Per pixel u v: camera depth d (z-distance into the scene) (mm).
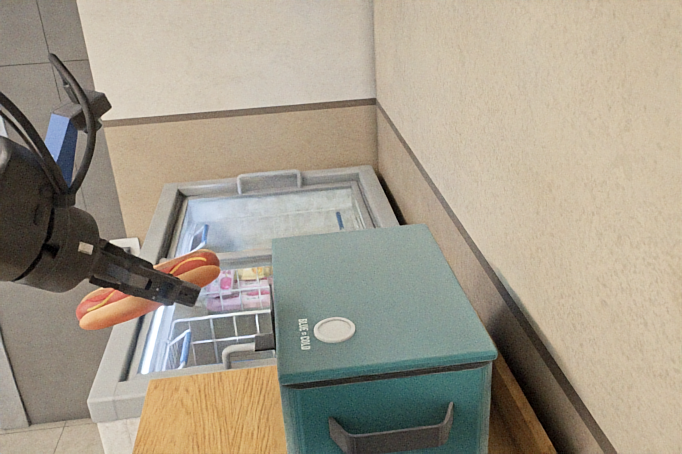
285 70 1862
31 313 2086
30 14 1727
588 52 612
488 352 625
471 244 1069
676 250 504
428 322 675
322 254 824
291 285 759
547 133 723
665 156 506
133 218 1993
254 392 948
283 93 1889
